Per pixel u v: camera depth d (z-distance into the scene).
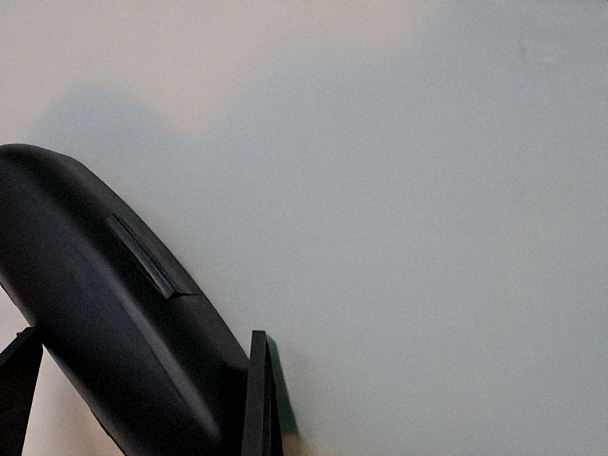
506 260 0.171
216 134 0.191
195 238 0.186
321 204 0.182
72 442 0.179
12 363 0.141
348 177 0.183
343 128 0.186
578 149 0.174
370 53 0.189
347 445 0.168
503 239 0.173
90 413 0.180
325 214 0.181
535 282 0.169
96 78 0.202
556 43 0.181
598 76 0.177
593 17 0.181
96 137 0.198
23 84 0.206
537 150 0.176
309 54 0.192
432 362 0.169
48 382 0.184
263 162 0.187
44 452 0.180
